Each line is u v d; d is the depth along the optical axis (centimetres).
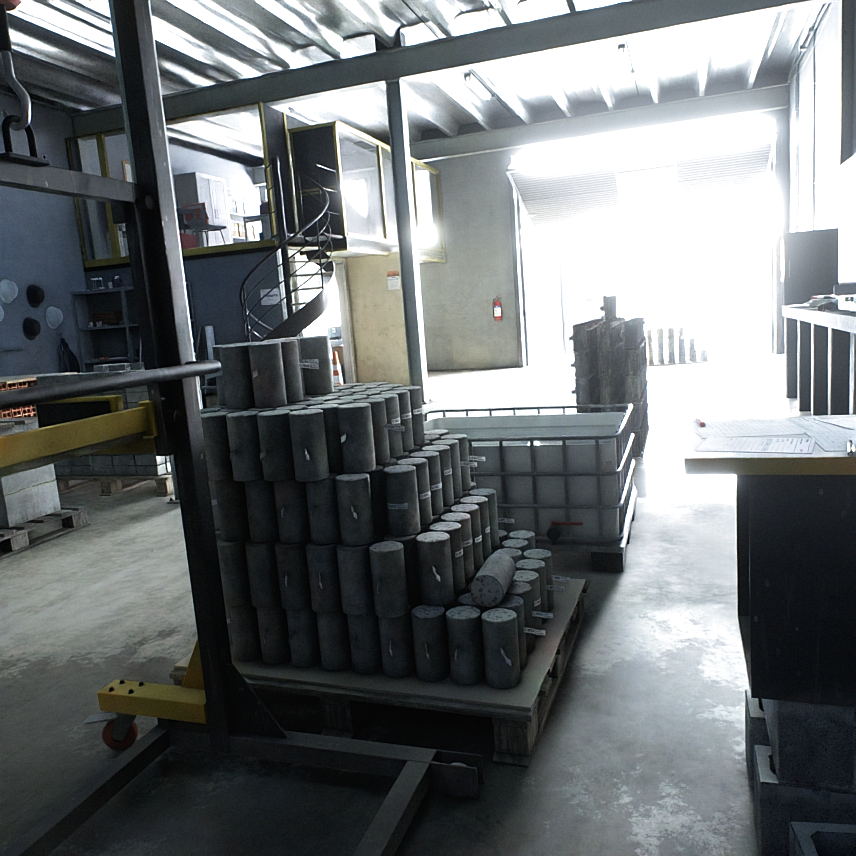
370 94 1185.8
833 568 143.6
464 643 209.7
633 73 1167.0
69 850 179.1
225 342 1064.0
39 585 376.3
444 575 218.2
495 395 1031.2
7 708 251.3
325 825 180.9
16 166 148.9
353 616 220.6
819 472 137.8
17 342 1004.6
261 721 204.3
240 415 218.7
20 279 1011.4
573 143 1373.9
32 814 193.8
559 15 860.6
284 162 1044.1
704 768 191.3
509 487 341.0
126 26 177.7
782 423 172.8
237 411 232.6
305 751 198.0
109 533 465.3
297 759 199.3
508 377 1275.1
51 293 1060.6
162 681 262.1
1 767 216.5
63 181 160.2
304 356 259.4
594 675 242.9
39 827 173.2
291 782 198.9
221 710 204.7
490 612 211.7
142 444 192.4
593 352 615.5
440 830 176.0
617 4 841.3
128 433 182.6
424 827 177.5
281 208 937.7
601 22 855.4
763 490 145.2
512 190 1403.8
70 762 216.3
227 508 229.4
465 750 207.2
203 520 197.1
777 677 150.5
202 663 204.0
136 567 393.2
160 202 183.6
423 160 1449.5
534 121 1389.0
